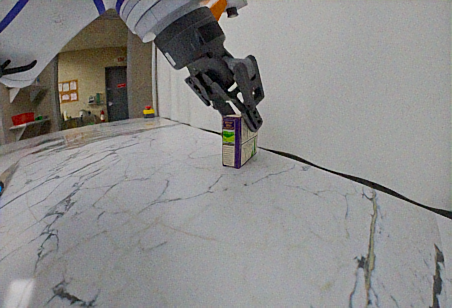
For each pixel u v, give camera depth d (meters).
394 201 0.130
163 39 0.131
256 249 0.099
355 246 0.088
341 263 0.078
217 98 0.244
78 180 0.170
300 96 0.253
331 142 0.213
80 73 3.072
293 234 0.110
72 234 0.086
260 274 0.080
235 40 0.329
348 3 0.131
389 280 0.054
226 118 0.209
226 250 0.098
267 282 0.074
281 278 0.076
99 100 3.636
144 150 0.307
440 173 0.092
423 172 0.111
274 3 0.223
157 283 0.069
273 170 0.224
